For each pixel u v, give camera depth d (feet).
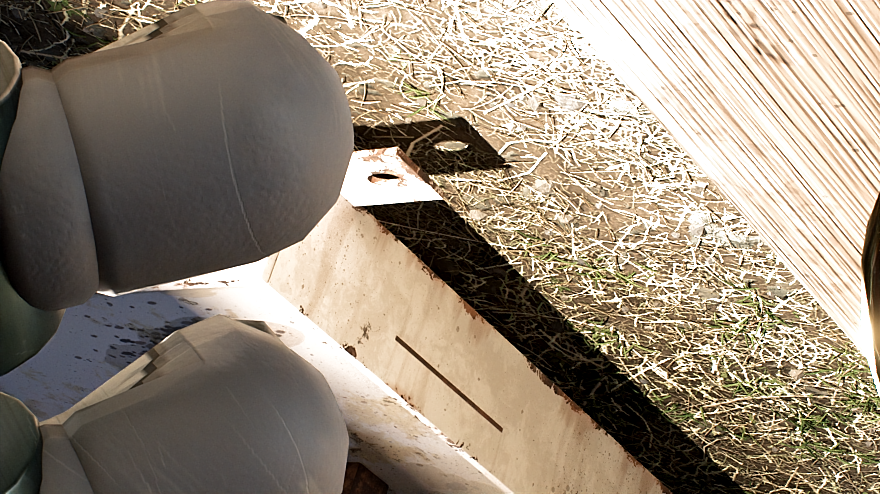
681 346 8.341
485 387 7.996
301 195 0.402
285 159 0.398
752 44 1.430
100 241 0.393
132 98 0.391
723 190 1.597
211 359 0.419
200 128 0.392
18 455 0.402
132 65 0.394
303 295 7.273
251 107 0.395
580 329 8.454
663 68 1.483
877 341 1.007
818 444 8.693
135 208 0.391
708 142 1.547
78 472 0.405
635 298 8.111
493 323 8.623
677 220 7.534
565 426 8.362
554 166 7.453
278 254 7.194
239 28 0.403
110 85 0.392
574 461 8.396
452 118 7.369
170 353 0.426
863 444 8.629
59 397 8.781
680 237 7.629
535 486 8.198
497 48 6.924
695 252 7.690
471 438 7.919
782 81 1.457
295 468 0.415
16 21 7.627
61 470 0.404
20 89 0.389
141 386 0.415
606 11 1.444
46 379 8.650
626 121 7.057
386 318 7.591
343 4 6.954
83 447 0.407
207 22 0.404
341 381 7.852
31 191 0.385
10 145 0.385
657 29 1.445
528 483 8.166
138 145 0.389
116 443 0.407
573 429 8.401
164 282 0.409
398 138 7.585
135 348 8.123
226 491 0.410
